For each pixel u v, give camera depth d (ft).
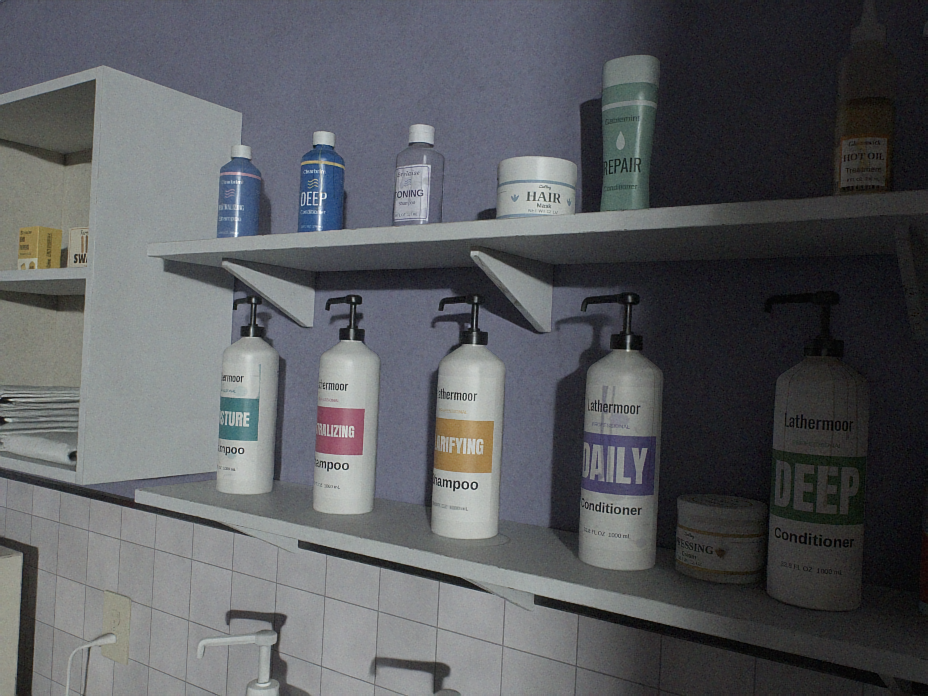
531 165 2.945
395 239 3.086
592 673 3.333
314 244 3.325
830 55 2.924
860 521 2.455
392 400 4.009
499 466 3.255
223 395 3.960
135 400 4.198
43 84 4.301
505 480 3.630
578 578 2.679
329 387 3.562
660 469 3.229
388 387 4.026
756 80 3.068
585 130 3.464
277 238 3.449
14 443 4.424
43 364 5.598
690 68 3.214
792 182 2.983
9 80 6.228
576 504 3.430
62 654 5.513
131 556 5.114
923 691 2.660
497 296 3.685
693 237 2.630
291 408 4.402
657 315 3.257
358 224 4.173
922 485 2.719
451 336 3.821
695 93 3.199
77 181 5.569
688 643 3.114
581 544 2.900
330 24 4.331
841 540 2.424
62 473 4.078
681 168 3.221
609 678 3.290
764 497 3.003
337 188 3.666
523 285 3.318
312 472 4.298
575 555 3.001
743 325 3.066
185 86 5.010
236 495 3.902
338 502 3.540
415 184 3.322
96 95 4.017
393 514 3.617
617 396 2.806
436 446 3.257
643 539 2.812
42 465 4.185
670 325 3.226
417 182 3.317
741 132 3.094
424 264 3.745
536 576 2.699
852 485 2.433
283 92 4.517
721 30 3.149
